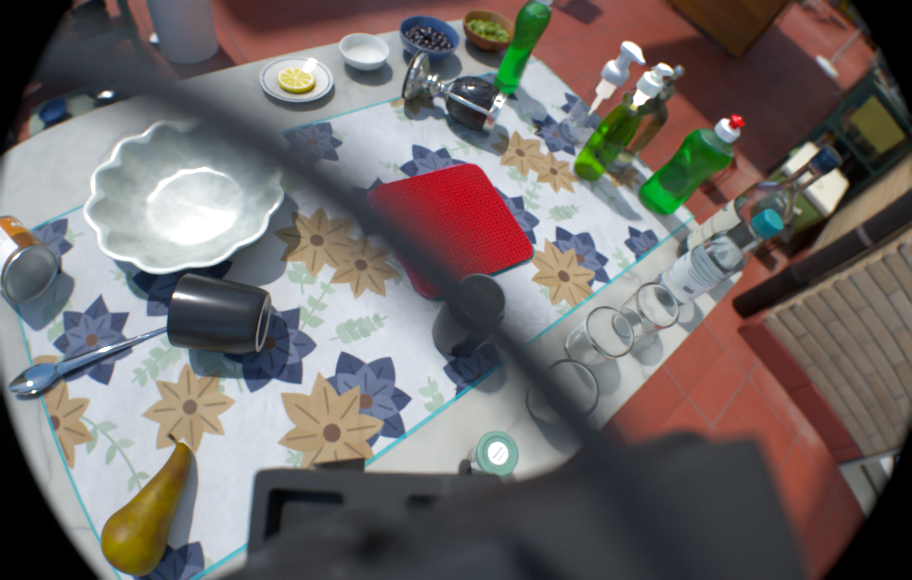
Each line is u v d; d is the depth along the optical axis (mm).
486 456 401
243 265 505
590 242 673
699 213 1998
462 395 500
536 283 607
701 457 59
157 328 442
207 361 442
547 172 725
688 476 57
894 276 1129
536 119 788
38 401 368
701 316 663
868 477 1517
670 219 754
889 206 1136
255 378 448
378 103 699
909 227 1105
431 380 499
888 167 1911
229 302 404
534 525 55
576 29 2570
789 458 1465
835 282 1302
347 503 152
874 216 1191
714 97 2659
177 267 426
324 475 156
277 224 543
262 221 478
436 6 2274
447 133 707
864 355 1299
